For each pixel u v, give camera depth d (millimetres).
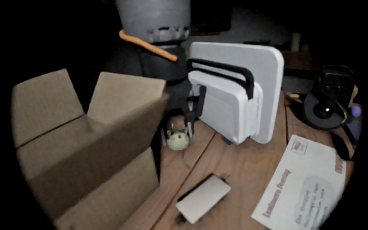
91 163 96
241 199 198
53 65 1327
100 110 254
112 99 243
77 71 1727
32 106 205
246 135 277
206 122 353
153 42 199
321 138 294
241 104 233
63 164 72
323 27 1232
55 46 1298
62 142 250
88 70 1846
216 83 277
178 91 252
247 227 165
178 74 227
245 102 235
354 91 360
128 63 2380
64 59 1376
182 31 204
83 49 1731
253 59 232
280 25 1421
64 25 1471
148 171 194
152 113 123
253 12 1486
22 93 191
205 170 247
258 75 236
